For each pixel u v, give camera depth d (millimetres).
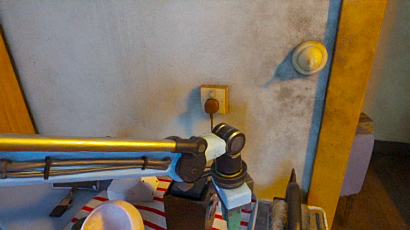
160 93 797
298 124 693
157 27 710
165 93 791
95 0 737
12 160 214
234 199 417
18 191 746
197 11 656
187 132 825
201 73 724
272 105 695
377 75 2199
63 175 244
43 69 921
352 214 1710
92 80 866
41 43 873
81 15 774
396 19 1992
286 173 768
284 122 704
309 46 587
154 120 849
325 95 632
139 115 862
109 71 827
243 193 421
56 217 641
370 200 1834
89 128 969
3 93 918
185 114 799
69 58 859
